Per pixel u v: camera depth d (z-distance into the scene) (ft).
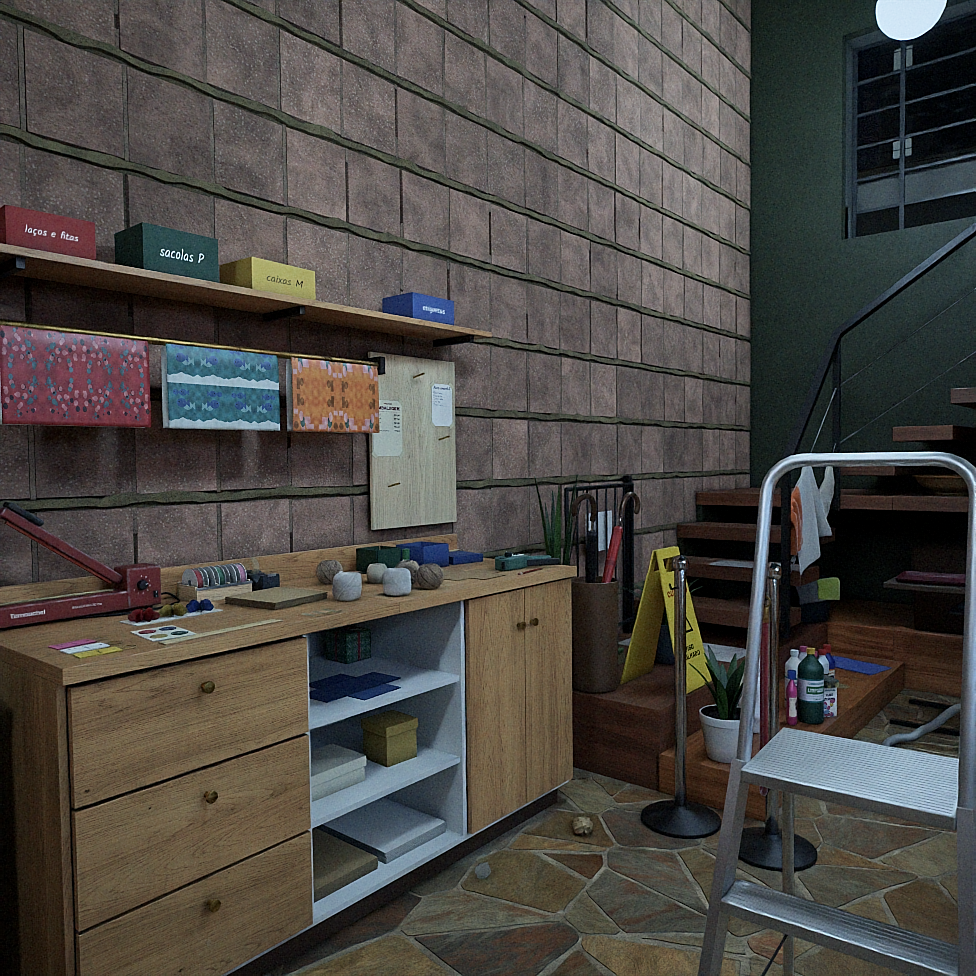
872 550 17.327
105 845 5.306
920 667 14.203
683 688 9.139
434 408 10.415
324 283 9.165
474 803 8.226
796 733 4.818
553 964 6.664
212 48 8.037
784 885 5.247
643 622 11.236
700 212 16.702
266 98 8.531
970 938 3.556
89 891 5.230
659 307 15.386
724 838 4.254
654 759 10.088
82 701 5.175
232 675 6.022
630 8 14.362
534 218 12.292
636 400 14.761
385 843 7.820
